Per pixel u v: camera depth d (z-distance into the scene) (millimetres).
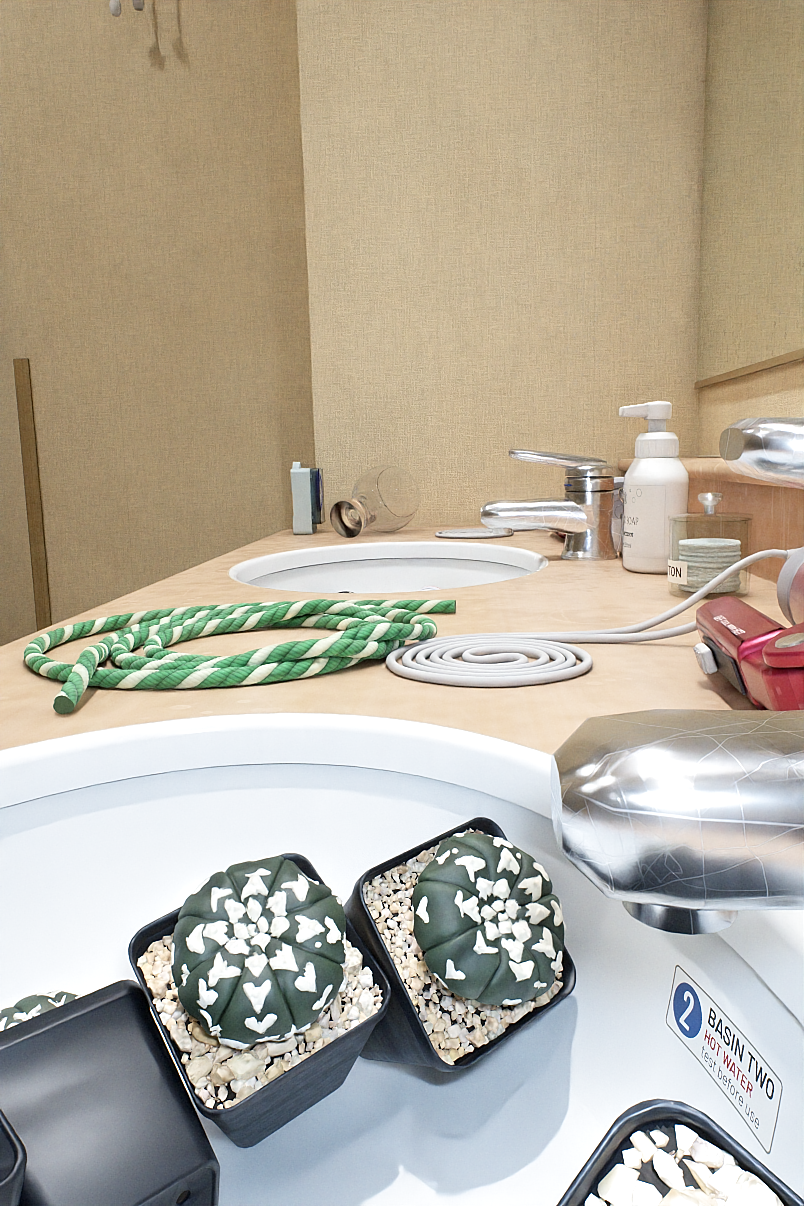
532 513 1042
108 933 419
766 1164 252
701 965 293
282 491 1933
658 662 535
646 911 180
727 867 161
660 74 1474
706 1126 126
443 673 503
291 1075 295
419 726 423
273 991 286
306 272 1865
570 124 1493
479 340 1551
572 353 1544
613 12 1466
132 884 429
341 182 1529
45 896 409
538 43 1479
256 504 1940
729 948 280
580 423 1560
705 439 1504
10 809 403
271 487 1933
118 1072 293
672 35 1465
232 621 658
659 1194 127
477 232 1526
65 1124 275
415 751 421
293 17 1798
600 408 1554
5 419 3736
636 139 1490
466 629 651
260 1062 296
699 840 161
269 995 286
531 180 1509
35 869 408
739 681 427
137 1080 291
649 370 1540
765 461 161
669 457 917
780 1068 251
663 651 564
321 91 1511
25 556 3814
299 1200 317
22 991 393
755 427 164
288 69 1812
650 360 1537
